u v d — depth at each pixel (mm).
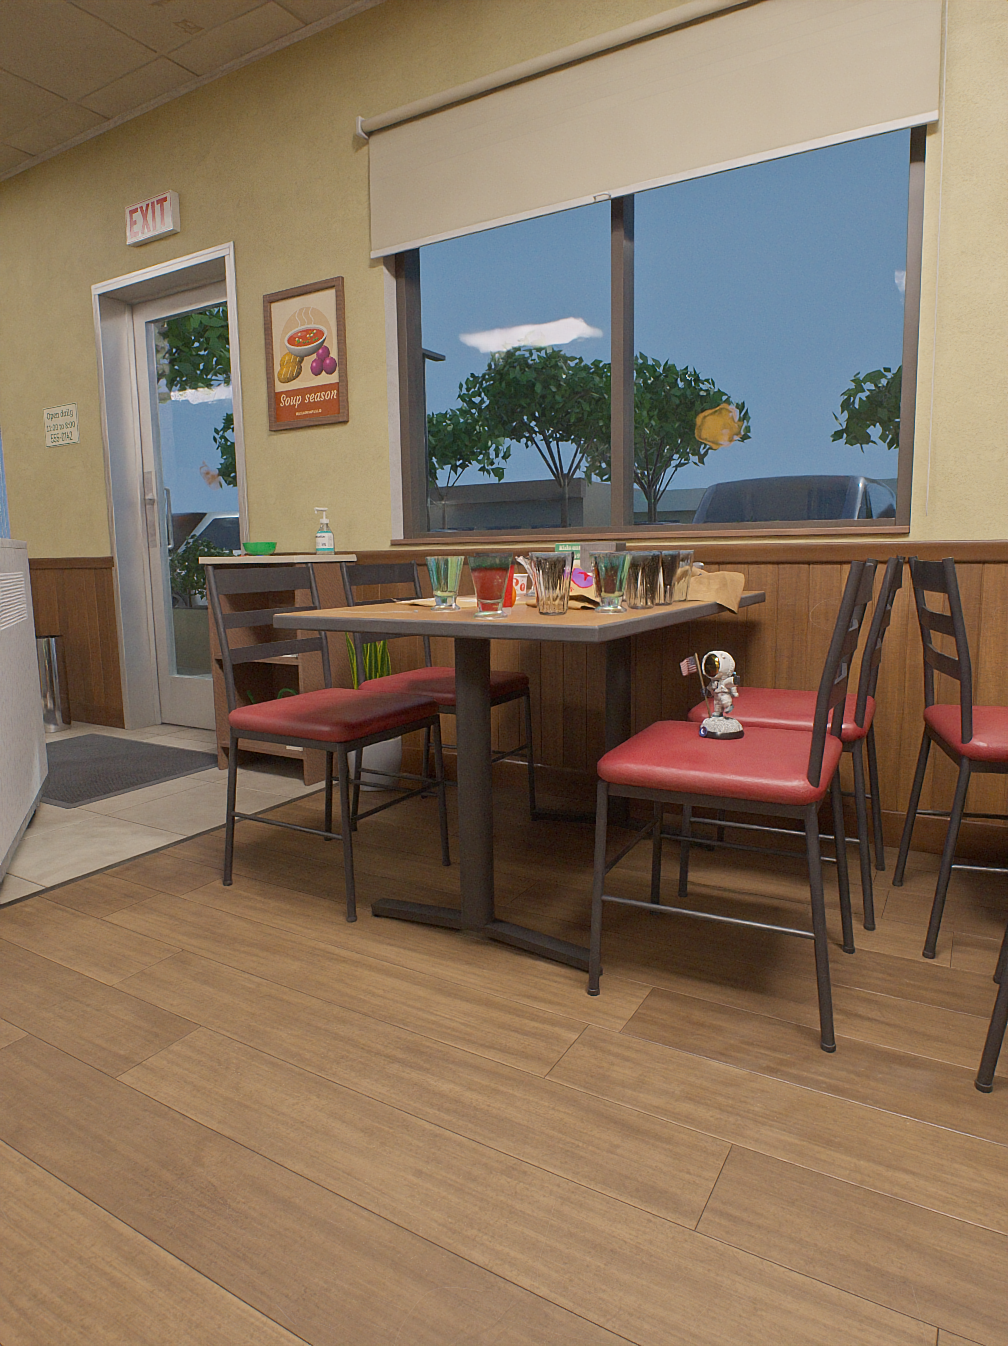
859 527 2275
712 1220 1043
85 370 3967
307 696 2220
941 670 1764
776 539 2408
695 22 2308
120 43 3076
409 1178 1125
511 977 1665
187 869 2268
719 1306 920
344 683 3217
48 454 4212
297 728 1932
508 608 1617
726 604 1951
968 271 2073
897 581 1827
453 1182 1117
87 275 3870
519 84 2606
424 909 1887
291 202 3176
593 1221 1046
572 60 2489
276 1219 1056
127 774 3248
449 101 2710
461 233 2768
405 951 1782
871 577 1432
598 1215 1056
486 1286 953
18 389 4279
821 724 1343
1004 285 2037
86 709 4314
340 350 3117
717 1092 1296
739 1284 948
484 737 1726
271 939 1845
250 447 3458
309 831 1972
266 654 2198
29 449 4295
